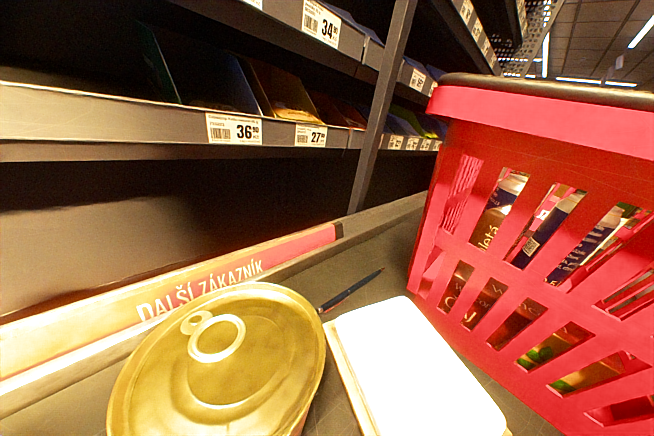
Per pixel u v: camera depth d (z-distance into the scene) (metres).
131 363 0.077
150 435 0.066
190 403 0.074
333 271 0.292
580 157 0.116
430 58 0.963
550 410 0.181
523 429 0.177
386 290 0.282
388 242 0.390
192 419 0.070
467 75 0.130
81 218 0.399
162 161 0.446
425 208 0.215
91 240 0.424
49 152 0.192
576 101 0.105
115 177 0.406
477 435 0.130
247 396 0.079
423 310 0.239
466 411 0.151
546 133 0.111
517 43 1.005
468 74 0.129
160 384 0.076
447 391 0.163
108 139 0.206
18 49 0.282
